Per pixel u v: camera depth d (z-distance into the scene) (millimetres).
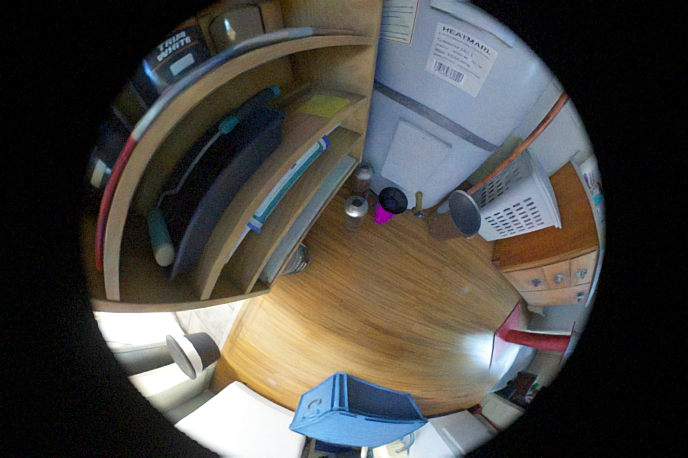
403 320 609
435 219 649
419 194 543
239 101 180
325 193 408
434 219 660
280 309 625
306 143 188
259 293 300
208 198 111
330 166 314
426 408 333
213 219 140
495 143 213
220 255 144
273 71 177
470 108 162
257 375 478
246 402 245
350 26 69
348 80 207
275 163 176
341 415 209
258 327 589
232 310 606
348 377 496
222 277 226
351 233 731
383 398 366
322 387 451
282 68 186
